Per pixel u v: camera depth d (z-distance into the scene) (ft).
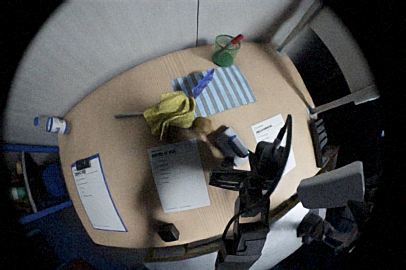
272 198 1.115
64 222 3.299
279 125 1.162
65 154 1.137
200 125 1.022
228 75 1.191
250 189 0.560
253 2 0.527
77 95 1.082
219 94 1.175
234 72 1.195
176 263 1.149
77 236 3.268
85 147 1.146
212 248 1.266
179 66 1.205
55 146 1.741
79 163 1.067
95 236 1.056
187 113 0.972
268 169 0.464
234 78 1.189
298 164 1.139
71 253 2.994
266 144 0.451
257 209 0.487
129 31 0.700
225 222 1.101
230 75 1.191
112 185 1.121
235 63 1.212
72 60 0.574
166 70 1.202
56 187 1.547
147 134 1.157
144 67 1.207
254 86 1.194
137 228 1.089
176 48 1.213
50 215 3.244
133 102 1.178
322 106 0.912
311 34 0.762
